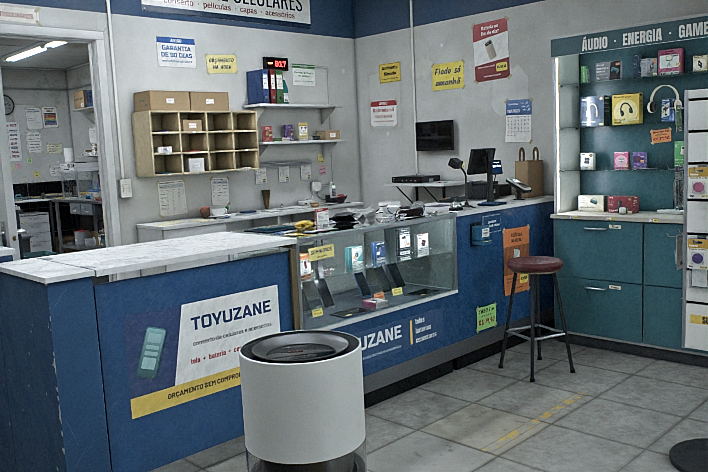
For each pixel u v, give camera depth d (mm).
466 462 2956
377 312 3591
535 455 2989
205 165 4853
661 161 4318
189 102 4714
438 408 3579
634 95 4260
